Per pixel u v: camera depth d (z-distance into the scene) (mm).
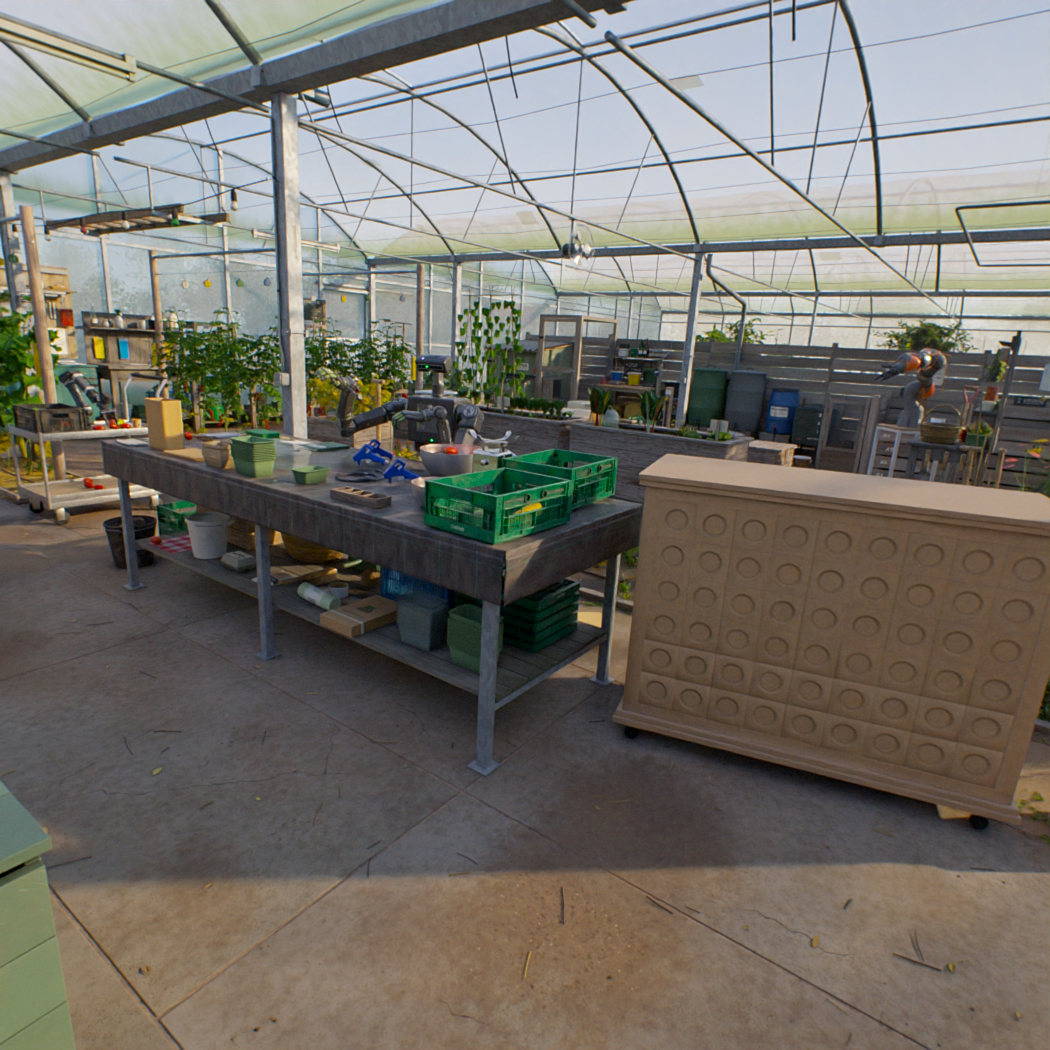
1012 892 1811
